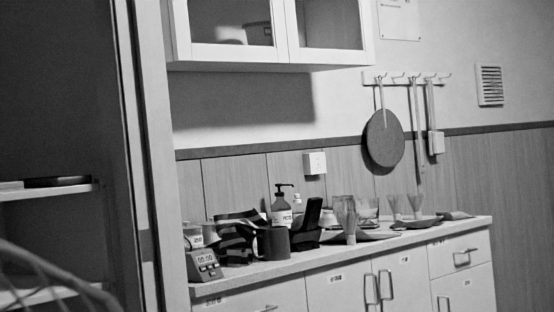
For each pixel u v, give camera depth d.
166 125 1.965
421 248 2.745
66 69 1.992
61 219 2.037
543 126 4.569
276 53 2.628
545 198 4.533
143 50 1.914
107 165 1.931
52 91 2.027
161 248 1.912
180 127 2.693
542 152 4.545
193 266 2.058
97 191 1.895
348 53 2.897
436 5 3.871
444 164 3.818
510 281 4.188
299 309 2.294
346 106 3.329
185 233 2.534
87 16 1.938
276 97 3.034
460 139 3.934
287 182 3.039
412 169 3.627
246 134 2.909
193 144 2.729
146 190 1.909
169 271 1.924
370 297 2.528
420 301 2.719
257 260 2.355
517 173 4.321
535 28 4.598
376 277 2.492
